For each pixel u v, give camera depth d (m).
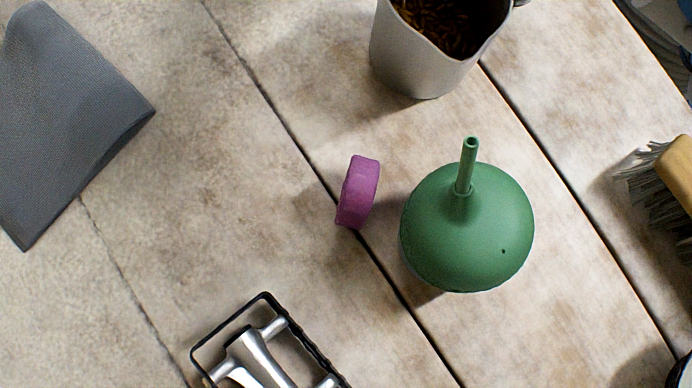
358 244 0.400
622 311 0.407
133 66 0.412
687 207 0.371
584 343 0.399
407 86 0.401
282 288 0.388
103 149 0.379
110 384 0.362
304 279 0.391
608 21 0.460
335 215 0.402
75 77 0.378
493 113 0.430
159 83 0.411
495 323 0.396
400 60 0.371
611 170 0.430
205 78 0.415
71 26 0.402
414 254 0.332
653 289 0.413
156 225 0.389
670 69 1.013
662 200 0.399
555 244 0.413
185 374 0.370
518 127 0.430
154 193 0.393
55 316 0.368
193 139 0.404
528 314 0.400
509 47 0.444
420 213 0.324
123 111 0.385
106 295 0.375
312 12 0.434
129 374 0.366
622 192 0.427
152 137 0.402
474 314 0.397
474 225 0.316
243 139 0.408
